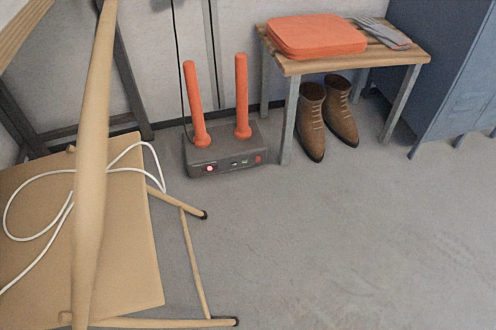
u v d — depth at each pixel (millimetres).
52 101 989
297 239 924
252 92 1226
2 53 204
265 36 906
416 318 738
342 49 801
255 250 904
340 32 841
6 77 848
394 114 1047
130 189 527
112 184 534
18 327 355
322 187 1050
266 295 812
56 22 775
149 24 884
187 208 902
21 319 364
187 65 794
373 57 815
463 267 824
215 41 996
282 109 1322
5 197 512
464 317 720
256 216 981
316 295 807
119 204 506
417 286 801
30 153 1083
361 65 812
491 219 930
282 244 915
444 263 840
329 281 832
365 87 1337
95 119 192
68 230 470
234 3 902
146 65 1000
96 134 183
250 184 1064
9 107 882
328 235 930
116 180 540
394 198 1011
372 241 909
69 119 1076
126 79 958
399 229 931
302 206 1002
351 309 774
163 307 788
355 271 848
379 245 898
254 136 1076
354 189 1041
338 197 1021
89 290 233
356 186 1049
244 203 1014
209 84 1140
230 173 1096
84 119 192
